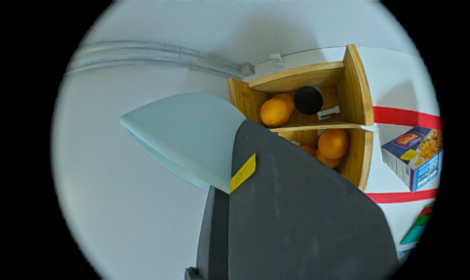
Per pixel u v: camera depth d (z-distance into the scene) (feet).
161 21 0.202
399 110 0.274
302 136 0.761
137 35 0.198
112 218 0.232
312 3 0.171
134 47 0.237
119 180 0.315
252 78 0.918
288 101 0.646
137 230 0.334
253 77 0.910
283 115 0.540
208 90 0.748
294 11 0.250
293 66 0.690
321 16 0.233
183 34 0.345
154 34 0.255
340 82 0.417
